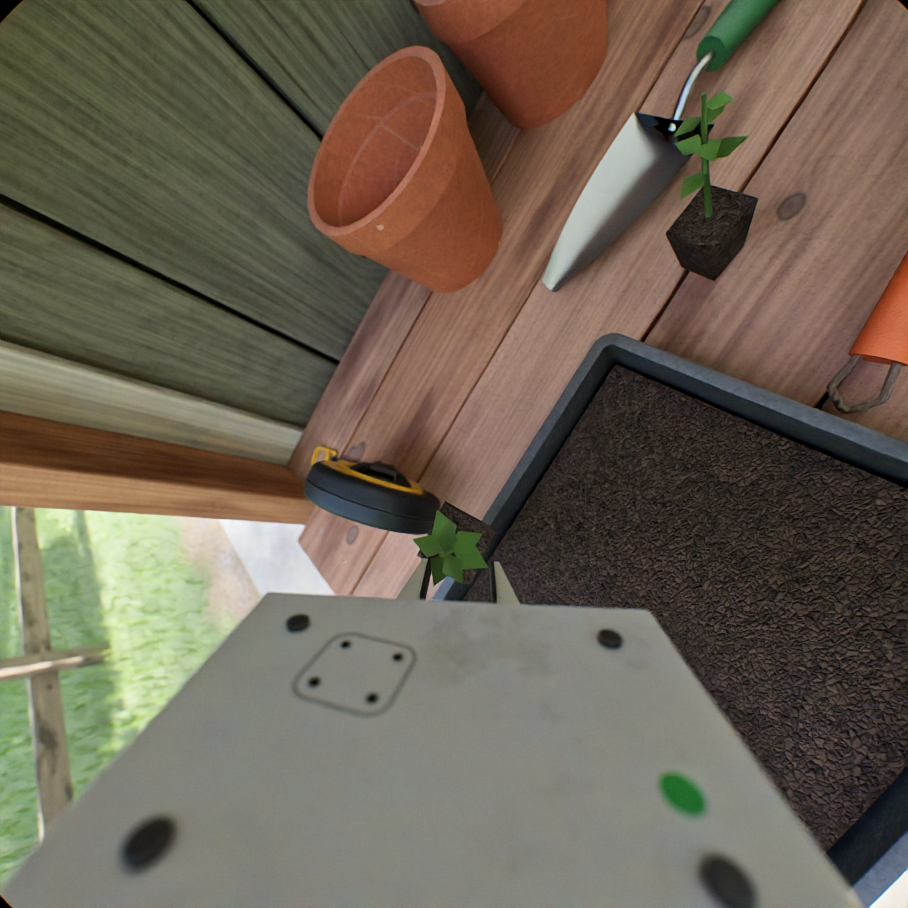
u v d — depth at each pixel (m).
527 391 0.374
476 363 0.412
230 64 0.349
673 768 0.072
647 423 0.270
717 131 0.322
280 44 0.363
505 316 0.403
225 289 0.429
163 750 0.073
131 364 0.408
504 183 0.435
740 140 0.222
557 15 0.330
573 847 0.060
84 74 0.302
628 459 0.273
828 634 0.203
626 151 0.347
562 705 0.085
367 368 0.504
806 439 0.227
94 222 0.342
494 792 0.067
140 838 0.058
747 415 0.245
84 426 0.387
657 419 0.267
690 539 0.244
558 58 0.359
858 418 0.246
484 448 0.389
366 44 0.404
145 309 0.393
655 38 0.367
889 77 0.268
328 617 0.112
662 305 0.322
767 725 0.209
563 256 0.357
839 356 0.256
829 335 0.261
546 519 0.298
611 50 0.391
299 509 0.504
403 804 0.065
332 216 0.392
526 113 0.408
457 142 0.315
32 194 0.314
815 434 0.216
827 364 0.258
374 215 0.317
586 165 0.383
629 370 0.284
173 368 0.434
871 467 0.212
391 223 0.324
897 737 0.187
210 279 0.415
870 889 0.172
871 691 0.193
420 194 0.314
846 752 0.194
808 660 0.205
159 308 0.400
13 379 0.343
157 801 0.065
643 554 0.258
